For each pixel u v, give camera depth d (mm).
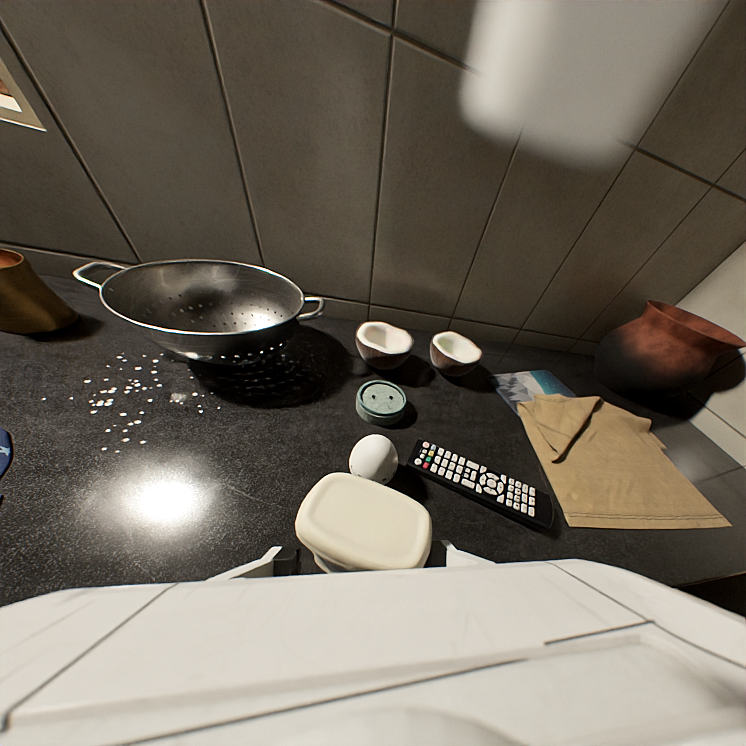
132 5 231
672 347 454
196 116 285
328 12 246
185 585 70
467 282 482
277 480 256
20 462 215
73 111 272
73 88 261
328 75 275
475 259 450
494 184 369
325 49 262
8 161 294
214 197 341
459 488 284
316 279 442
